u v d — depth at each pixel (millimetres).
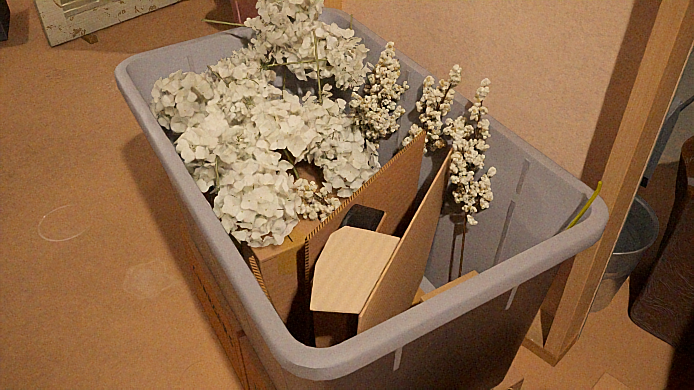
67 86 2465
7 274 1695
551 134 1250
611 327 1525
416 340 787
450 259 1191
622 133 1019
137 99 1067
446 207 1153
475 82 1333
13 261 1732
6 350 1502
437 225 1197
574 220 842
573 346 1485
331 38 1222
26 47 2734
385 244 774
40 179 2013
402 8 1387
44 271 1701
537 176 924
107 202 1919
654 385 1399
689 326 1408
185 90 1071
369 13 1473
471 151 985
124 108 2332
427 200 895
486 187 1010
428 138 1124
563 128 1222
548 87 1202
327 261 761
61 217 1870
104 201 1923
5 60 2645
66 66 2592
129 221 1851
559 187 891
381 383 817
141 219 1857
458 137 964
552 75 1182
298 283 1028
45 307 1604
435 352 846
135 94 1080
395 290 886
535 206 945
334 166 1140
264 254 955
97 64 2600
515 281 759
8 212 1891
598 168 1206
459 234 1141
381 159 1318
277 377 1010
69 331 1544
